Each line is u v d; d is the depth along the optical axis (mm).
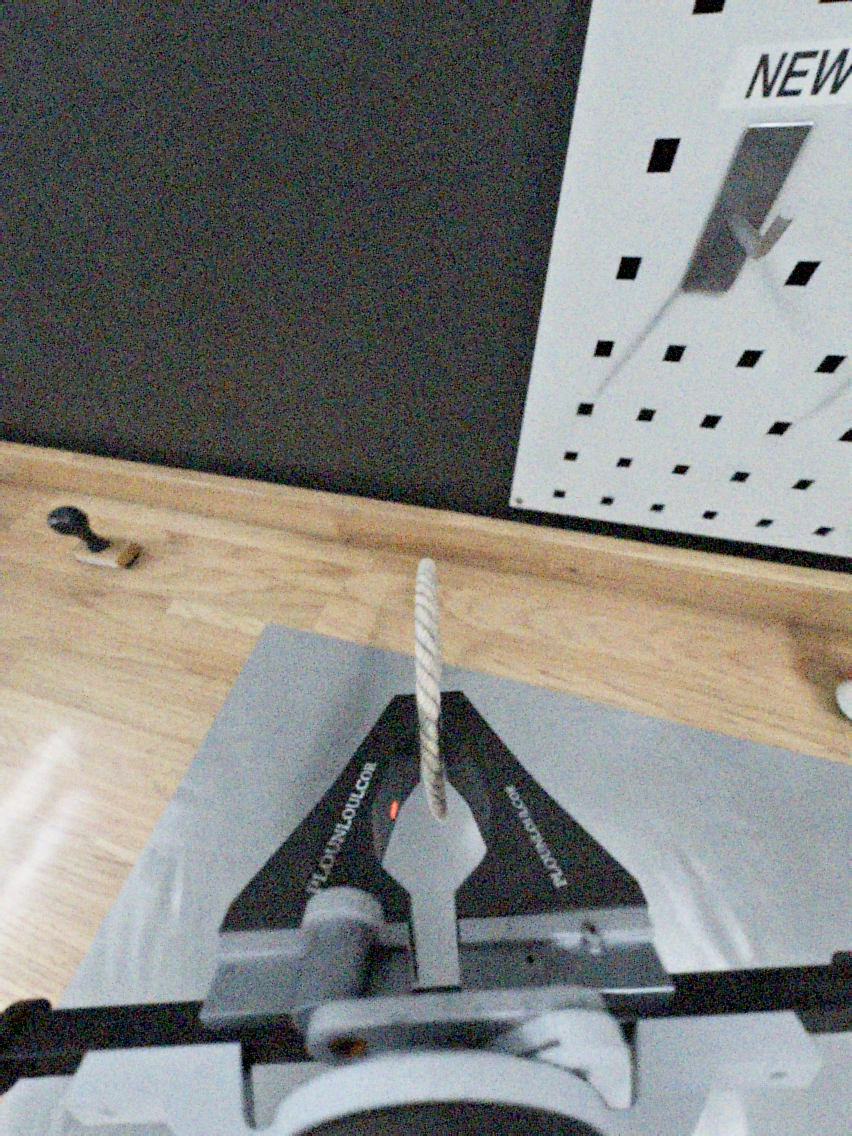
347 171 205
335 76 179
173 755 325
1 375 411
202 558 443
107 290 298
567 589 392
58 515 386
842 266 172
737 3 130
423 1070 53
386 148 194
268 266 253
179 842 290
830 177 154
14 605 421
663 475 280
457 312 246
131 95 203
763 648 347
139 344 331
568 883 87
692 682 334
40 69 204
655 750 306
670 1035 70
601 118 156
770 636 352
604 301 205
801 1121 204
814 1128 203
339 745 321
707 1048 68
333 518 411
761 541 305
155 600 414
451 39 162
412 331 263
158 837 293
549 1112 52
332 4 163
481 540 376
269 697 347
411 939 86
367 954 74
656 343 215
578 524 368
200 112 201
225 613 400
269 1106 217
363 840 99
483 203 201
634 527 353
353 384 308
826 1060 215
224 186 224
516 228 206
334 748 320
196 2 172
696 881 260
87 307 315
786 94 141
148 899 272
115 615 407
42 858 290
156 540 462
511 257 216
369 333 272
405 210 212
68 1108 68
